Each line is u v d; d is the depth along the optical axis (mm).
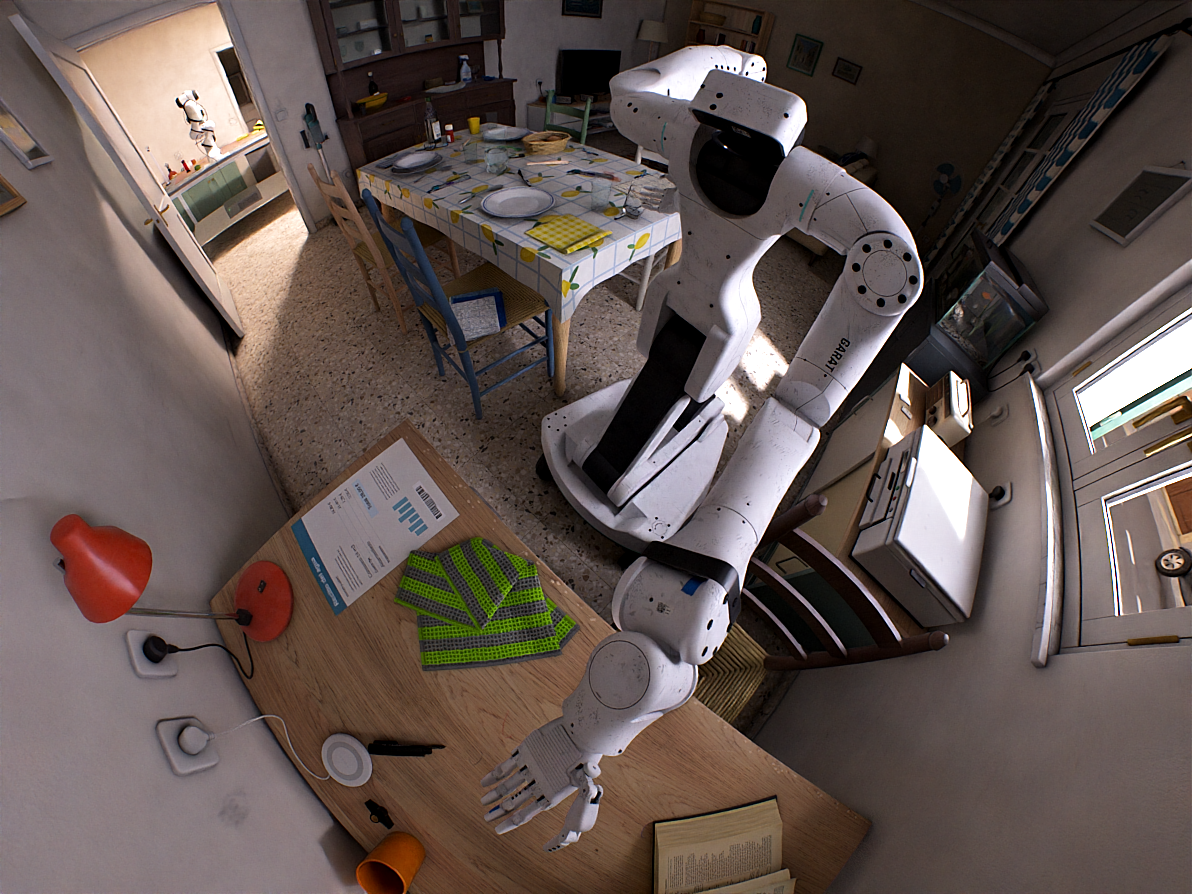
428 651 500
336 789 361
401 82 1894
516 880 318
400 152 1459
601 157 1389
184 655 336
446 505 619
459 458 1473
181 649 323
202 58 1427
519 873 326
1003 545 530
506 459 1483
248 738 336
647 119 389
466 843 347
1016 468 600
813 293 2212
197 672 339
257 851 183
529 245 980
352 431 1504
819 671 952
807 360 408
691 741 452
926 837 233
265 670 440
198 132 1411
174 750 197
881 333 324
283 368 1664
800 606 575
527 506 1395
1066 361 504
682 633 263
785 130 260
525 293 1315
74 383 326
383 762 402
